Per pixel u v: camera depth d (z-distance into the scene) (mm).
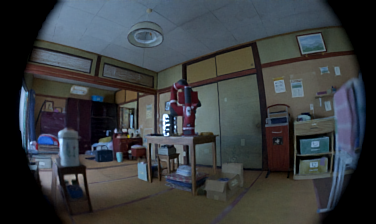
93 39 2301
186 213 1207
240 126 2773
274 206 1127
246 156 2640
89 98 4518
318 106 1948
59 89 3995
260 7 1767
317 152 1539
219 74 3129
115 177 2207
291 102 2242
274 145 2024
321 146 1516
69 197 916
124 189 1731
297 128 1741
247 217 1037
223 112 3006
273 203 1191
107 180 1997
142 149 3997
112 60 3171
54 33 1735
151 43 2013
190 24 2268
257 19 2055
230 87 2961
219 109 3063
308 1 1376
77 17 1609
